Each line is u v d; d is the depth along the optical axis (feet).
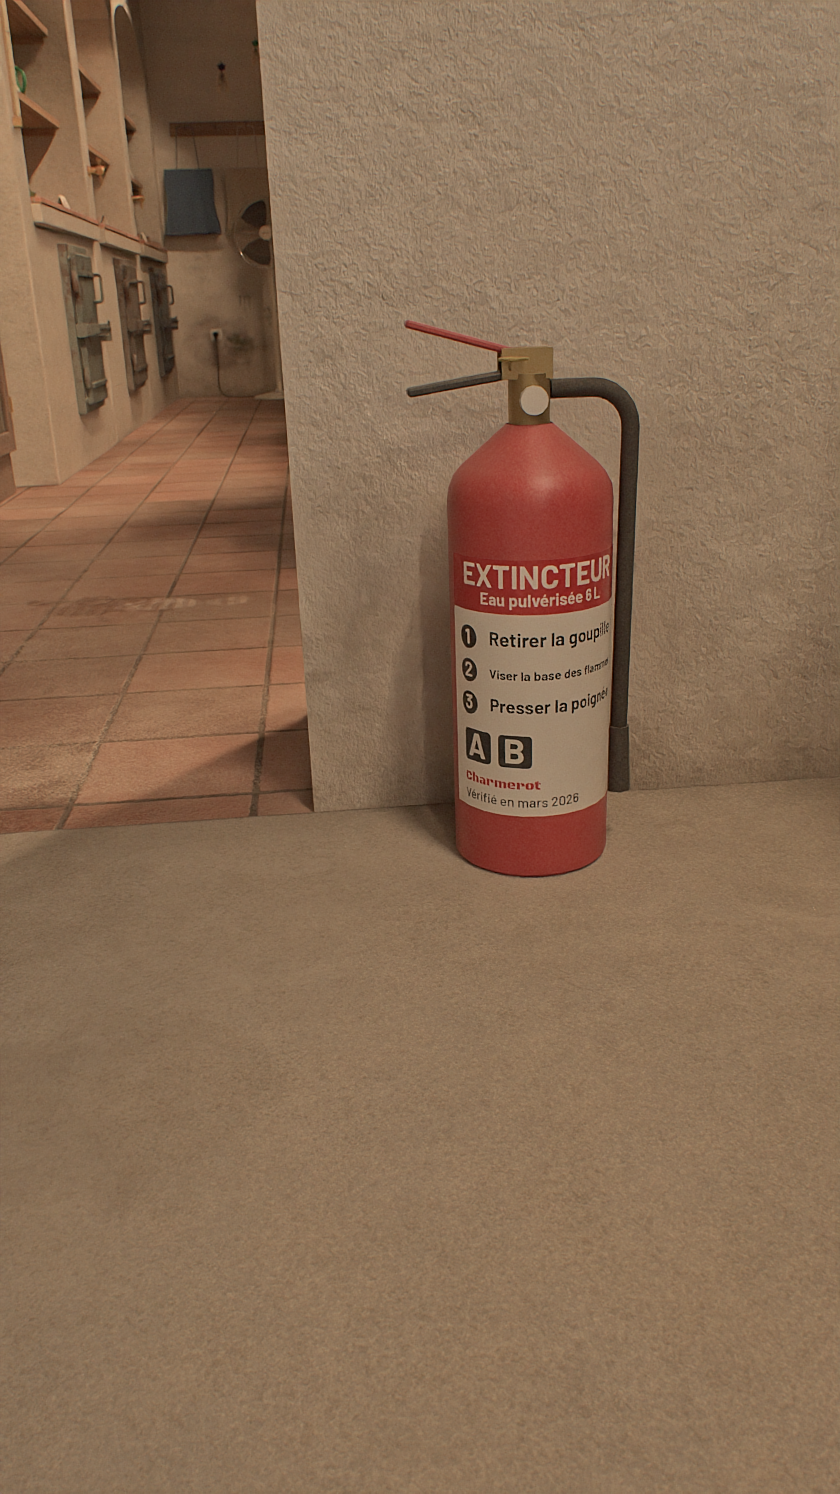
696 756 4.593
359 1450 1.991
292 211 3.791
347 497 4.121
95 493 12.765
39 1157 2.712
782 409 4.161
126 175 20.324
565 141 3.798
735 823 4.295
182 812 4.554
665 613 4.380
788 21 3.741
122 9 21.507
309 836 4.309
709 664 4.466
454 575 3.744
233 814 4.520
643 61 3.740
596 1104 2.825
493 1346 2.181
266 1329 2.234
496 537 3.566
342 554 4.188
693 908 3.711
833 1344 2.160
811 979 3.307
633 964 3.411
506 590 3.610
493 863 3.962
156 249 23.013
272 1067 3.004
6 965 3.520
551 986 3.316
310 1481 1.942
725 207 3.913
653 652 4.428
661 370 4.075
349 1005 3.259
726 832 4.226
